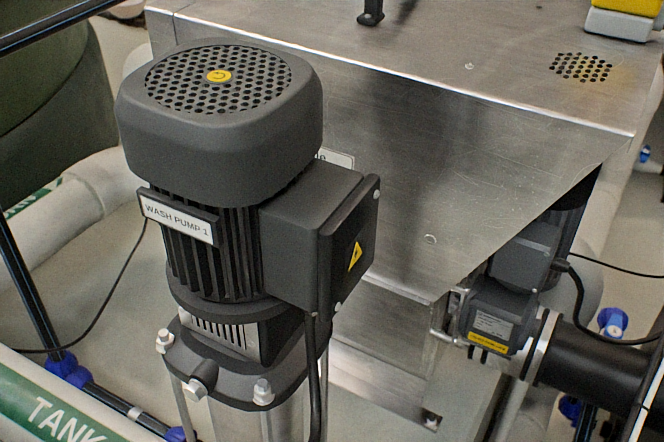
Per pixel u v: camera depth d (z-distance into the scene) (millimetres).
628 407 917
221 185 441
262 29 729
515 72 653
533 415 1446
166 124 431
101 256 1374
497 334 834
